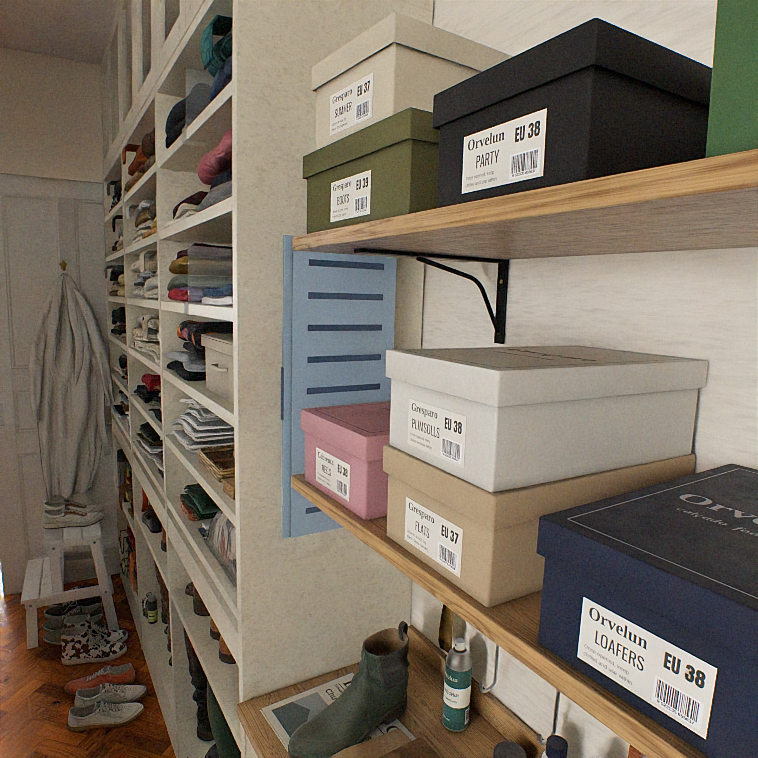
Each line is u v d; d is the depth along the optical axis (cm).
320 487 89.5
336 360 109.1
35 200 273.4
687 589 37.8
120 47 212.6
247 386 103.1
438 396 61.7
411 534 67.9
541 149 47.2
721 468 64.6
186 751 172.5
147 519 223.8
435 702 112.4
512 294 98.5
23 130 263.3
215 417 150.8
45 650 247.3
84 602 277.2
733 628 35.2
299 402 106.5
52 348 276.4
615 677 43.6
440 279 115.8
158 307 167.3
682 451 69.5
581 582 46.1
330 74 77.7
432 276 118.0
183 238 155.2
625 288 79.3
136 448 225.7
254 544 108.2
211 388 129.7
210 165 119.7
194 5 116.0
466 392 56.5
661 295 74.7
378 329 113.0
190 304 131.8
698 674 37.8
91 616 268.3
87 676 226.2
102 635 251.4
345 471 81.9
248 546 107.6
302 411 92.4
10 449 282.1
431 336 119.5
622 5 76.7
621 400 62.2
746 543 44.0
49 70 265.0
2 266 269.5
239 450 104.0
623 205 40.4
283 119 99.5
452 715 104.0
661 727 40.3
